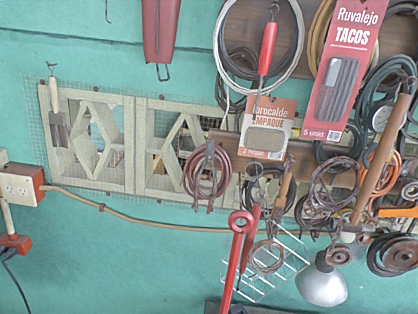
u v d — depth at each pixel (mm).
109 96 760
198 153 742
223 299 657
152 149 823
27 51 724
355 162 662
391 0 554
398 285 945
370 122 551
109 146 816
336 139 584
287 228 885
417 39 612
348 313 1024
